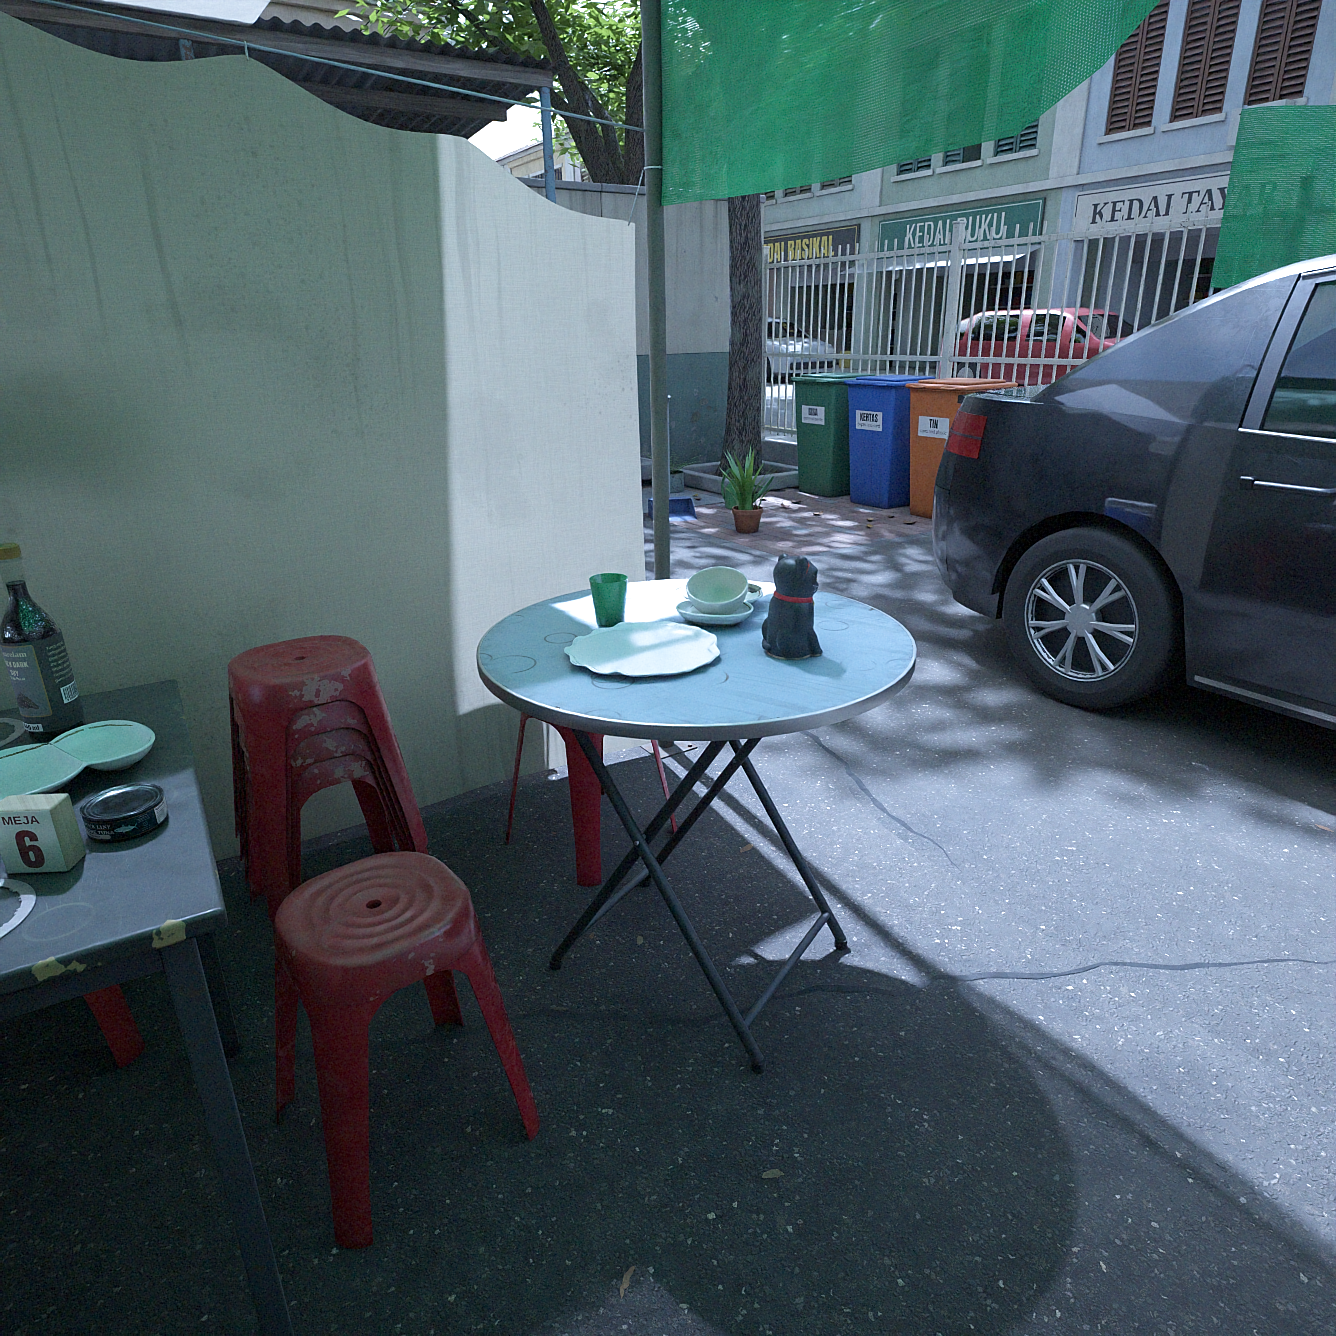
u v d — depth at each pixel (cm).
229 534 202.8
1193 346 263.7
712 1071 162.7
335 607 220.8
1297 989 179.7
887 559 512.1
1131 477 277.0
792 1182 141.4
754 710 132.7
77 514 187.0
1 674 189.4
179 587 201.2
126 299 180.0
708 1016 175.5
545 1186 141.4
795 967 188.6
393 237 203.8
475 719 252.0
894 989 181.9
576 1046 168.9
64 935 85.6
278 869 182.3
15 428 178.0
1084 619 301.3
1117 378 281.8
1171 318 271.1
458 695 246.5
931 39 157.4
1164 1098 155.3
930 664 354.0
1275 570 245.6
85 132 169.4
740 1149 147.2
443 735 246.9
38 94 164.4
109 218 174.8
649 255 236.6
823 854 228.6
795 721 130.3
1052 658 316.4
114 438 185.8
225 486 199.6
